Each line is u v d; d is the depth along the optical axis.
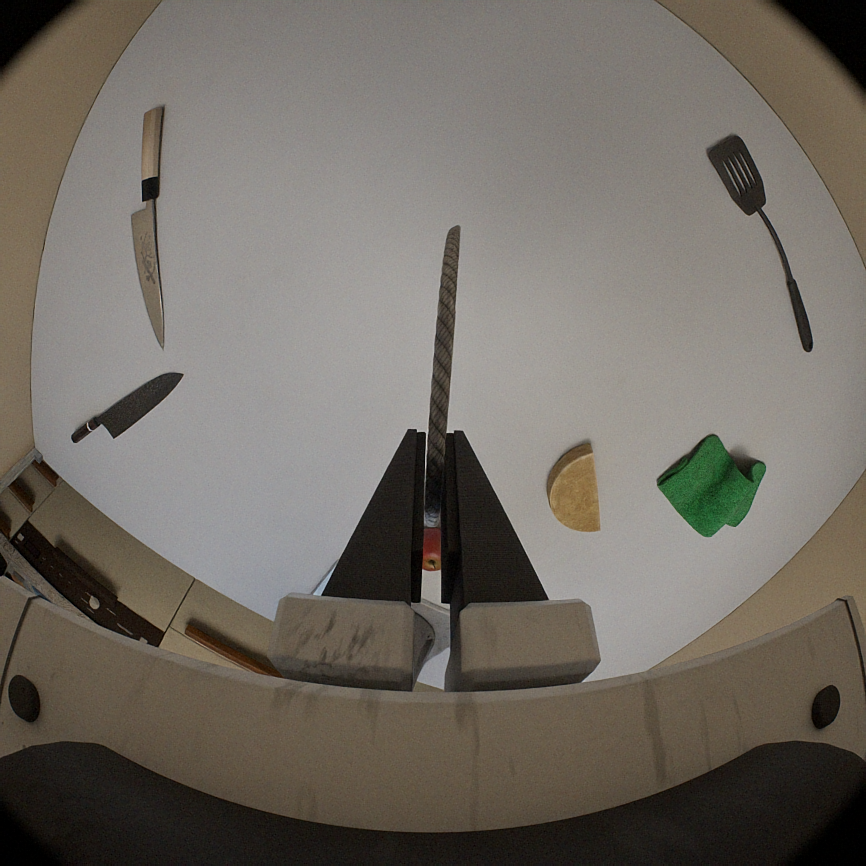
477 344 0.460
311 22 0.256
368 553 0.064
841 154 0.154
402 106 0.324
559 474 0.508
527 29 0.252
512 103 0.312
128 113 0.298
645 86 0.268
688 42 0.204
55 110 0.199
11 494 0.770
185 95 0.299
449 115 0.327
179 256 0.421
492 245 0.400
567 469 0.503
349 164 0.363
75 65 0.153
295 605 0.051
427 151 0.352
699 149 0.297
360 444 0.541
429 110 0.325
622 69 0.262
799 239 0.315
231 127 0.334
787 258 0.336
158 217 0.392
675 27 0.195
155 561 1.049
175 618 0.964
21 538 0.721
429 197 0.379
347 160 0.361
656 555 0.607
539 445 0.519
